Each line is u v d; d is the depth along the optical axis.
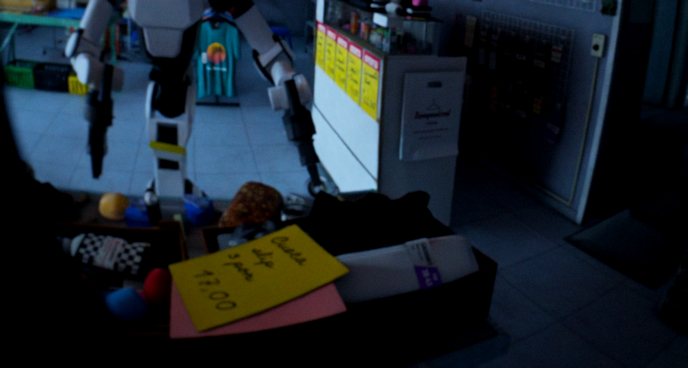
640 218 2.375
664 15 5.198
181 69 1.170
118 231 0.560
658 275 1.751
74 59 0.805
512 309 1.535
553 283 1.739
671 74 5.079
